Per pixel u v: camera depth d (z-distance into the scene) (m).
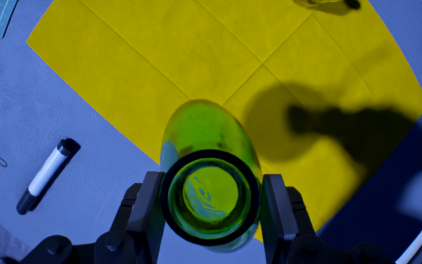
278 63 0.275
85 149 0.288
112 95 0.273
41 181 0.278
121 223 0.087
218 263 0.343
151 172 0.110
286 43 0.269
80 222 0.314
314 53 0.274
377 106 0.295
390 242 0.367
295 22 0.264
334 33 0.268
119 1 0.247
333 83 0.284
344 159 0.311
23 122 0.274
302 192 0.319
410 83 0.290
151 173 0.109
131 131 0.285
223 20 0.260
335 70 0.280
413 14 0.264
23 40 0.248
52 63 0.259
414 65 0.283
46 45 0.252
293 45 0.270
